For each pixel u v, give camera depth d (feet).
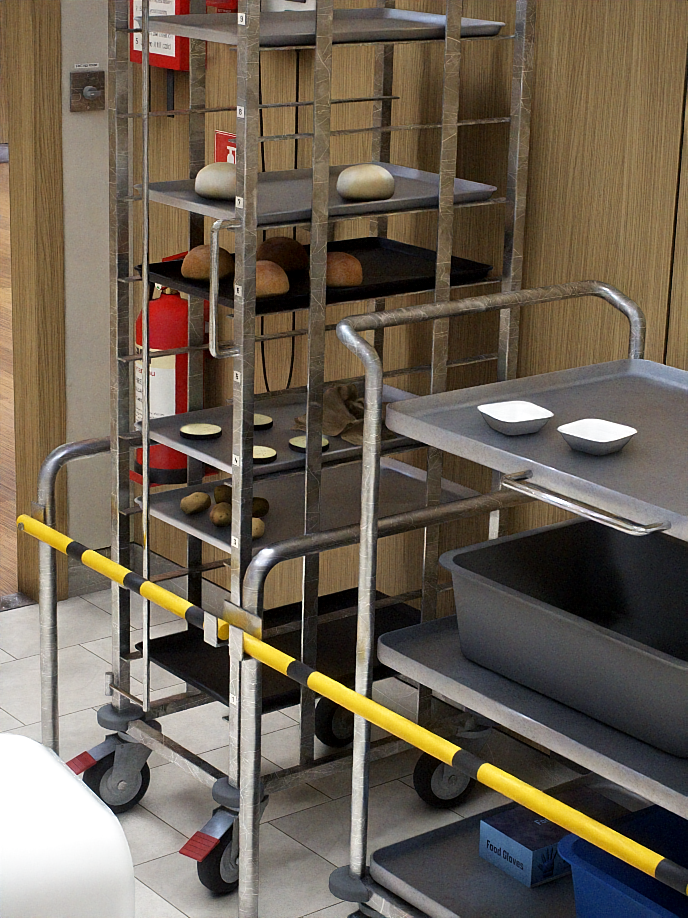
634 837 9.490
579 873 9.120
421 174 11.518
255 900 10.479
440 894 9.701
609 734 8.780
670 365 10.663
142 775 11.798
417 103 11.936
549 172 11.149
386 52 11.680
